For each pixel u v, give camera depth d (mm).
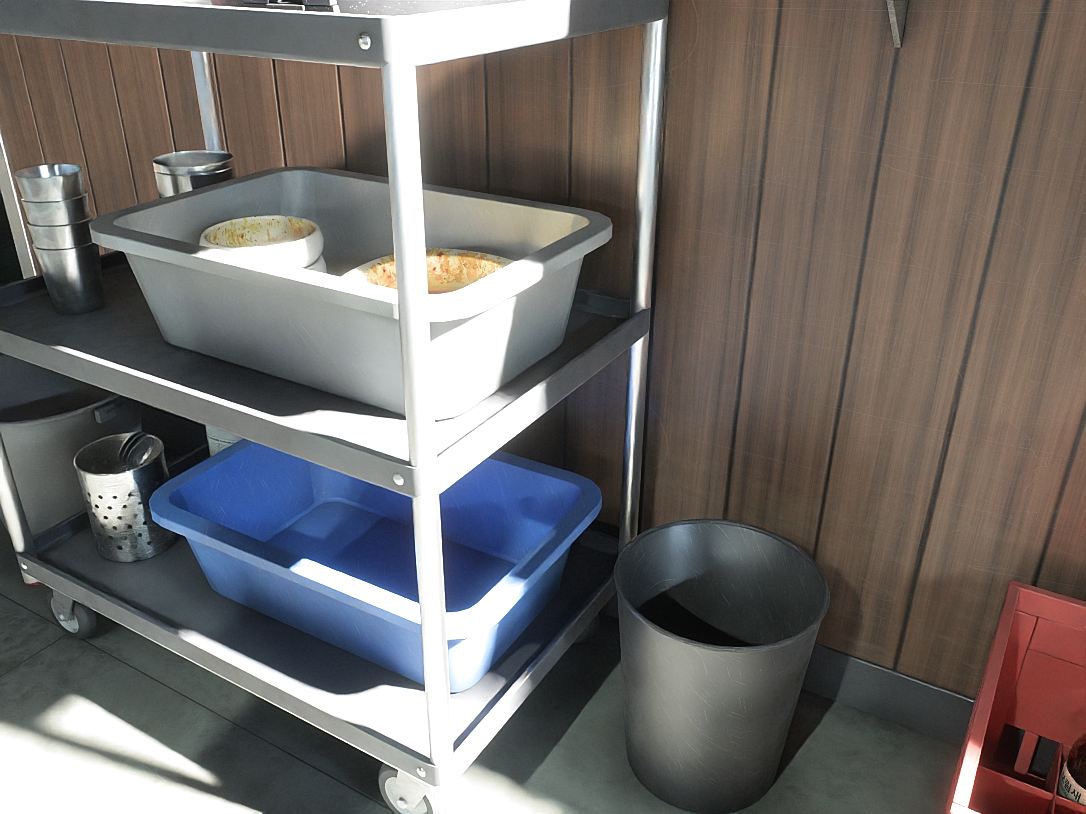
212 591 1230
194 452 1507
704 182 1068
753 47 983
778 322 1088
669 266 1133
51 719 1225
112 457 1321
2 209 3026
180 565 1279
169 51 1429
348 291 825
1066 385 953
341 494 1412
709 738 1024
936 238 963
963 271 962
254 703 1250
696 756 1044
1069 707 1030
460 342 860
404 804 1050
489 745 1186
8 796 1117
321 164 1359
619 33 1052
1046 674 1029
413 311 724
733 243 1079
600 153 1122
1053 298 928
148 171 1564
